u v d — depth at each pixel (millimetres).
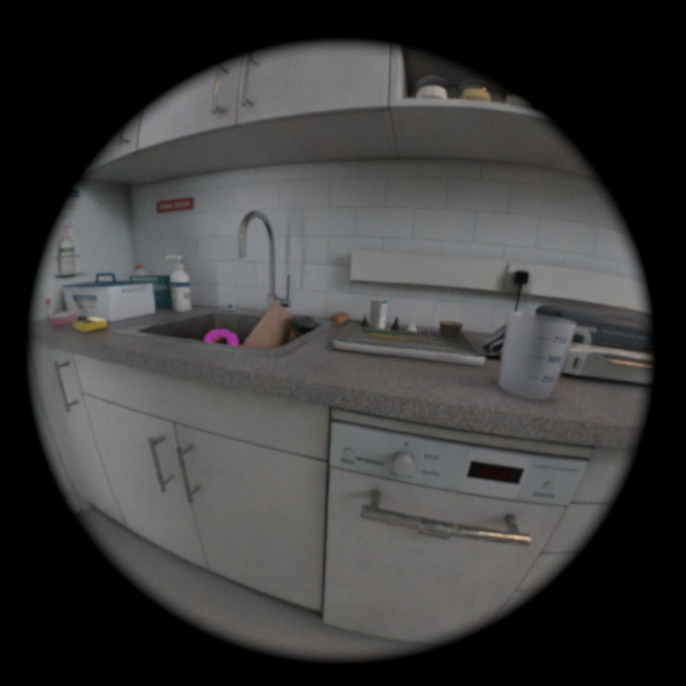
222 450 608
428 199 860
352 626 670
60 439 875
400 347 605
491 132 599
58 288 925
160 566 890
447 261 857
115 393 670
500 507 452
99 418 728
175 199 1095
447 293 924
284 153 844
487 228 836
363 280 944
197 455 638
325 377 473
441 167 822
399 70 533
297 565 658
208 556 768
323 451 532
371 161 871
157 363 537
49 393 807
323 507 574
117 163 811
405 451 464
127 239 1206
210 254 1123
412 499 495
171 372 532
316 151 824
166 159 849
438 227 875
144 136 716
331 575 618
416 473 472
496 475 433
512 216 806
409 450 463
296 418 528
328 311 1053
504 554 477
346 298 1021
